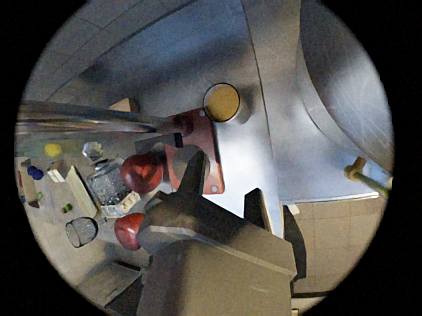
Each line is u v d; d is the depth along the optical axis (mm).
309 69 167
